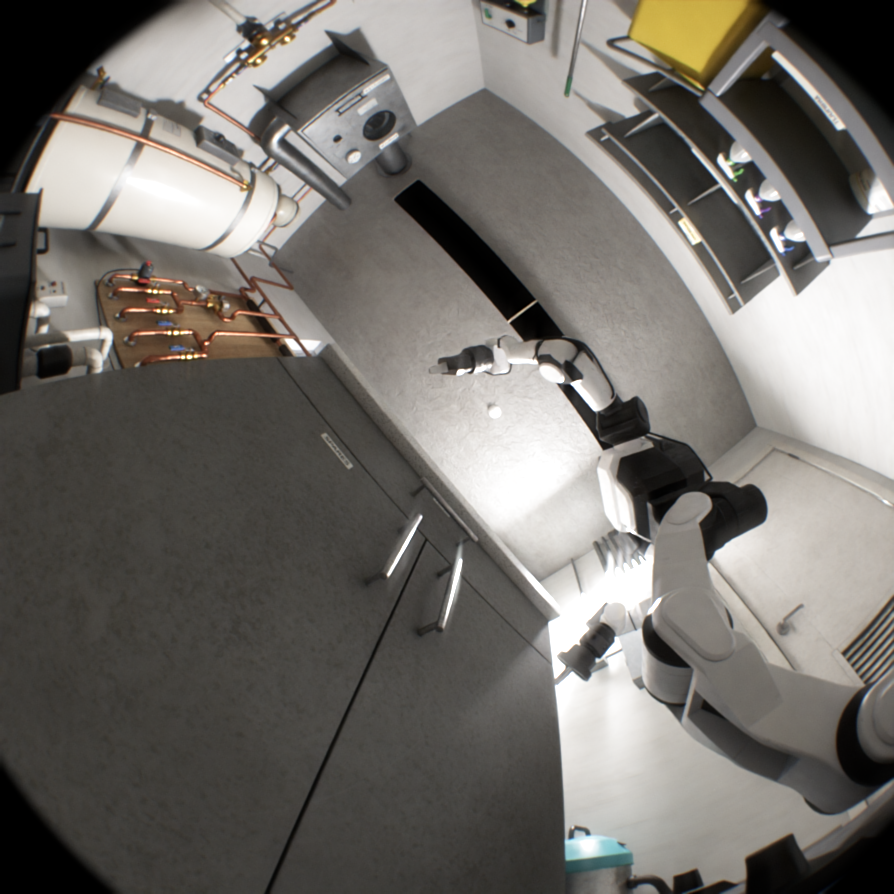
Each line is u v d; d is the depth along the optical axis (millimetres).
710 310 1620
